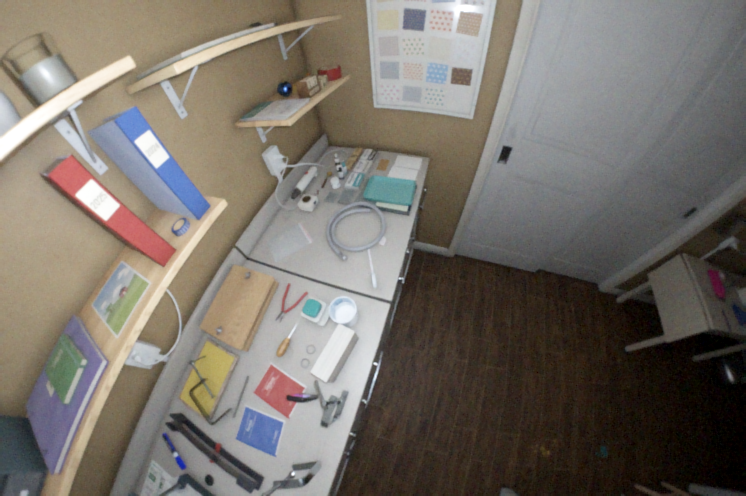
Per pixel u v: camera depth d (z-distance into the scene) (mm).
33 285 199
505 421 1087
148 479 357
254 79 640
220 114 569
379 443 1093
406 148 1128
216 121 565
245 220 813
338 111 1050
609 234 1105
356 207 929
